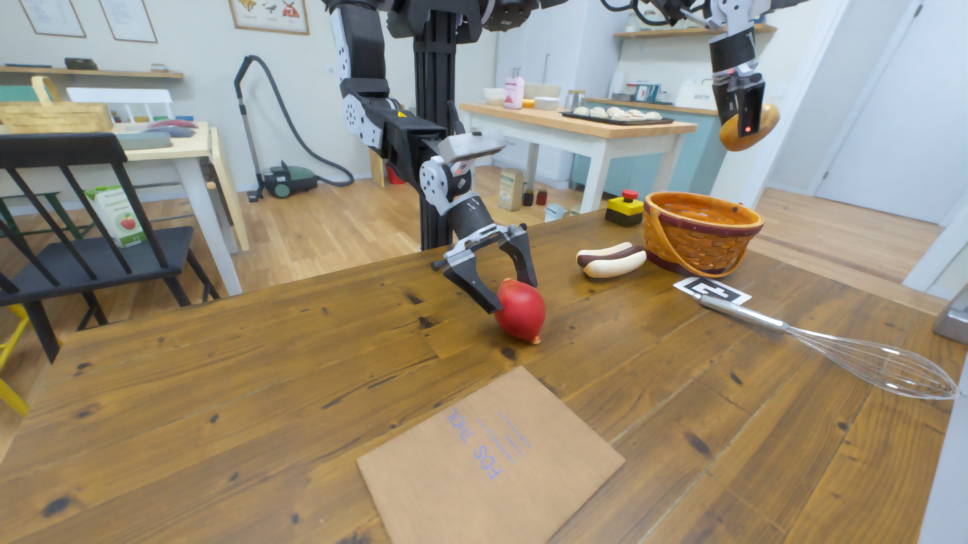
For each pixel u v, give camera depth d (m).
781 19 2.339
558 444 0.335
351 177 3.464
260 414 0.351
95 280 0.985
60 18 2.139
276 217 2.603
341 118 3.284
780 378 0.433
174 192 2.817
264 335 0.453
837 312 0.573
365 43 0.527
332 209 2.809
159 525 0.263
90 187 1.170
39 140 0.763
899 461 0.342
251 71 2.765
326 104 3.162
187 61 2.537
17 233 1.746
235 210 1.393
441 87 0.660
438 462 0.313
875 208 3.584
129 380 0.379
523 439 0.338
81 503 0.273
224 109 2.774
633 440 0.347
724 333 0.507
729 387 0.416
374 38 0.533
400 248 2.257
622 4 3.051
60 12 2.129
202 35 2.522
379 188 3.371
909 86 3.222
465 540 0.262
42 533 0.255
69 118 1.362
